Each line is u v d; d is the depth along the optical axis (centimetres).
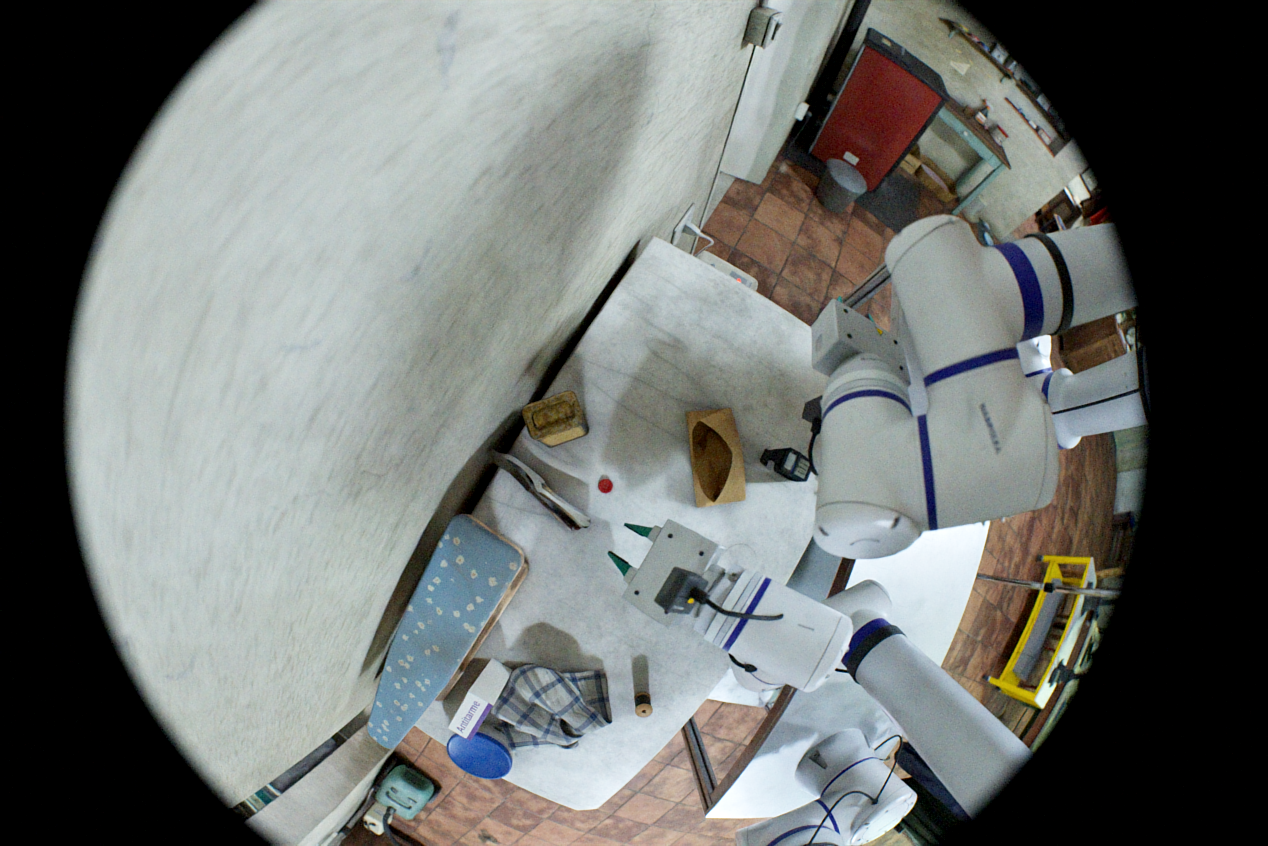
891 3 68.5
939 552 58.3
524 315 42.0
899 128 111.2
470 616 42.4
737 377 59.1
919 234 19.8
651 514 55.8
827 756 46.9
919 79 75.4
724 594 36.6
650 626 52.9
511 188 25.8
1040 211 183.7
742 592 36.0
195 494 11.1
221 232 8.0
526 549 55.2
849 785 35.5
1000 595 126.1
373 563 36.7
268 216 10.0
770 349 59.8
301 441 19.3
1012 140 87.0
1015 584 61.6
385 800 96.9
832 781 39.9
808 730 52.8
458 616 42.4
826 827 25.9
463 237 24.6
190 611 10.6
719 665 51.3
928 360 21.9
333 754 84.7
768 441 57.3
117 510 5.2
